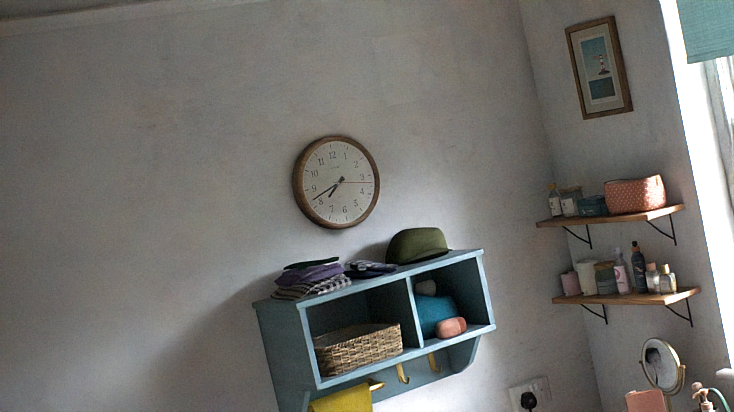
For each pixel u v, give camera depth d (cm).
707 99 368.3
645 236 386.9
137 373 332.2
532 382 403.3
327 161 364.2
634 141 381.2
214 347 345.0
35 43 320.7
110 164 330.6
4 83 315.9
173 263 339.3
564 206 396.3
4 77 315.9
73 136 325.3
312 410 350.7
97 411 325.6
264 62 357.7
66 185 323.7
